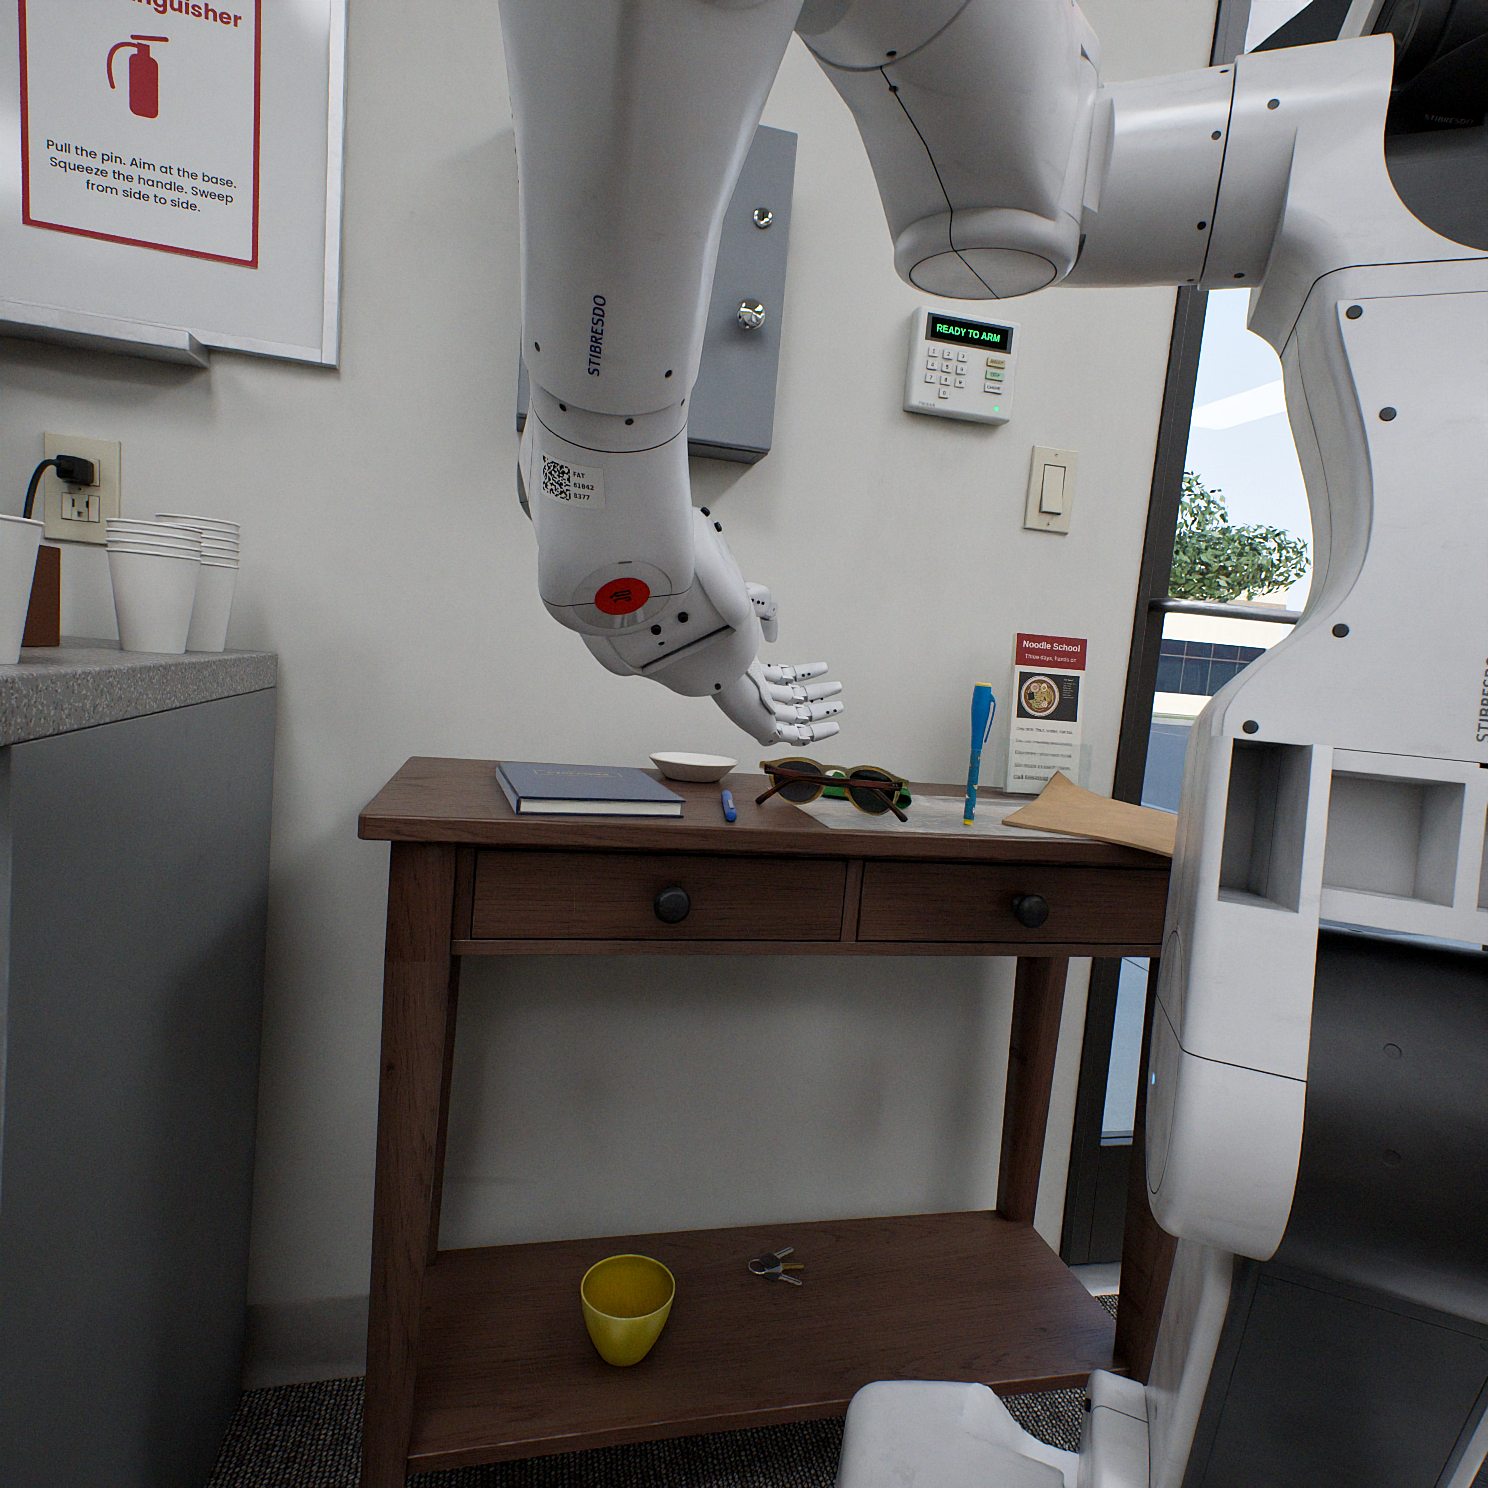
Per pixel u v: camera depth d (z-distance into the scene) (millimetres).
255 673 997
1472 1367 438
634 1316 1042
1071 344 1297
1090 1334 1101
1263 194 447
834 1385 989
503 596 1152
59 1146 623
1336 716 410
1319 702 413
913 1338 1067
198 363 1030
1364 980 402
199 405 1053
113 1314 740
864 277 1217
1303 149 432
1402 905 398
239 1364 1149
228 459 1065
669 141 317
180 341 982
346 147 1061
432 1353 987
